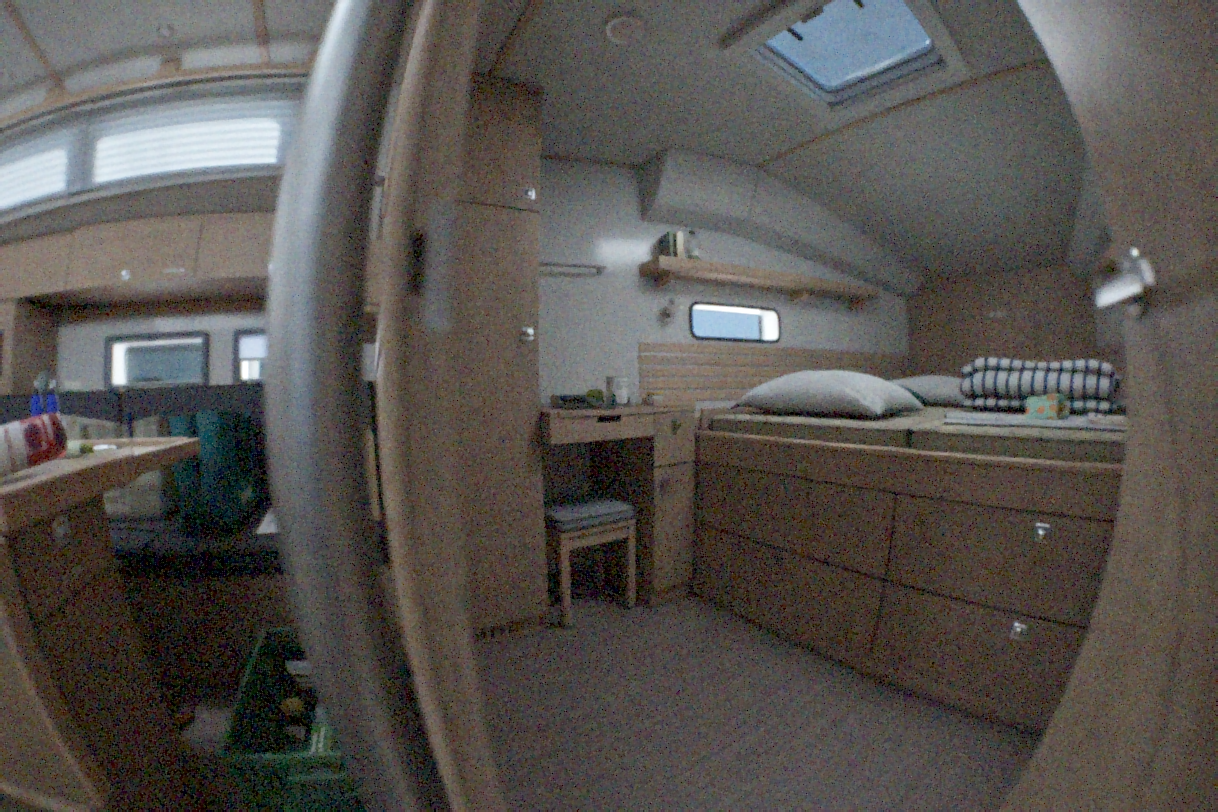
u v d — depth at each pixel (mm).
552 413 1259
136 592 640
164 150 837
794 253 2138
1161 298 148
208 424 837
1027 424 686
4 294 552
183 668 688
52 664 158
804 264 2171
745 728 815
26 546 175
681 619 1393
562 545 1340
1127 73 94
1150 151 110
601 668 1119
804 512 1150
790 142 1562
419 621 252
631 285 1892
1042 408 735
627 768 721
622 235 1874
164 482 884
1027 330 1720
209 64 745
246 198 1167
